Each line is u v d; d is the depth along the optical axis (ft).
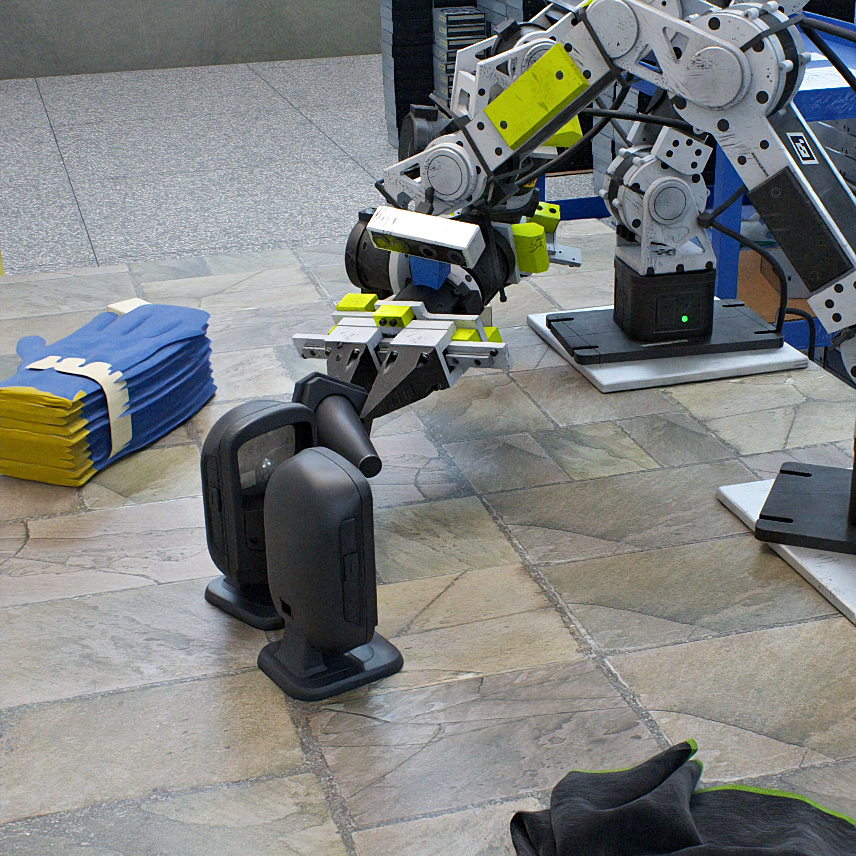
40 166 18.404
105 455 4.285
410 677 3.270
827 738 3.032
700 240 4.881
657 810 2.663
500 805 2.857
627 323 5.018
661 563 3.717
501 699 3.185
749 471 4.193
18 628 3.496
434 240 3.896
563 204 9.800
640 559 3.738
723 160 7.123
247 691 3.234
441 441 4.428
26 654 3.391
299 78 23.458
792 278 8.081
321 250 6.250
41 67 23.995
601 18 3.625
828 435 4.408
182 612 3.547
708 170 15.607
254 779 2.948
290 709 3.168
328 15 24.925
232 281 5.888
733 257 7.304
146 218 16.099
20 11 23.609
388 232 3.956
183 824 2.825
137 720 3.142
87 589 3.659
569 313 5.239
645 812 2.658
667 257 4.876
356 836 2.783
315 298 5.673
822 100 7.139
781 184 3.551
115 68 24.309
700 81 3.551
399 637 3.423
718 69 3.519
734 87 3.513
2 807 2.884
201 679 3.281
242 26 24.612
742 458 4.273
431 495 4.096
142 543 3.874
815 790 2.879
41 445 4.155
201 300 5.680
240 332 5.341
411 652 3.364
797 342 7.588
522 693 3.204
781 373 4.868
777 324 5.009
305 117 20.739
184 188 17.254
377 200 16.580
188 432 4.529
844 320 3.577
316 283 5.842
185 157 18.680
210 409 4.692
